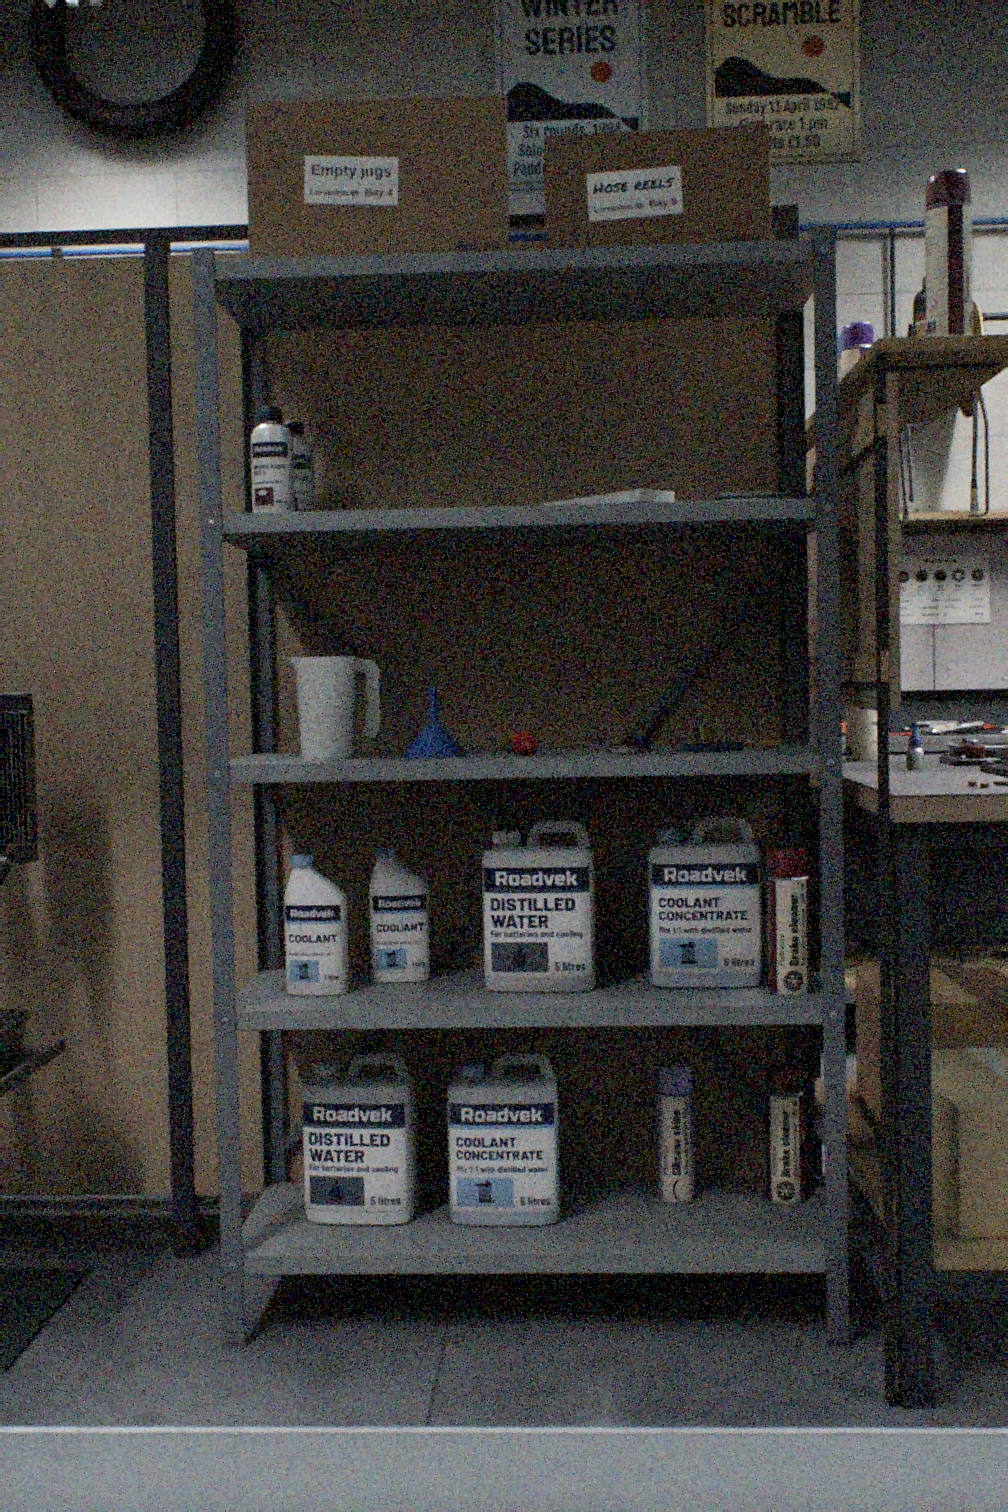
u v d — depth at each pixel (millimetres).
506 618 2966
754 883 2698
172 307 2972
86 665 3008
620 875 2976
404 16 5040
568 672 2965
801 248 2515
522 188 5032
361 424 2964
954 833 2324
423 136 2585
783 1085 2808
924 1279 2350
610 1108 2995
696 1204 2832
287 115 2584
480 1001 2646
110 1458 593
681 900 2702
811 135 4983
